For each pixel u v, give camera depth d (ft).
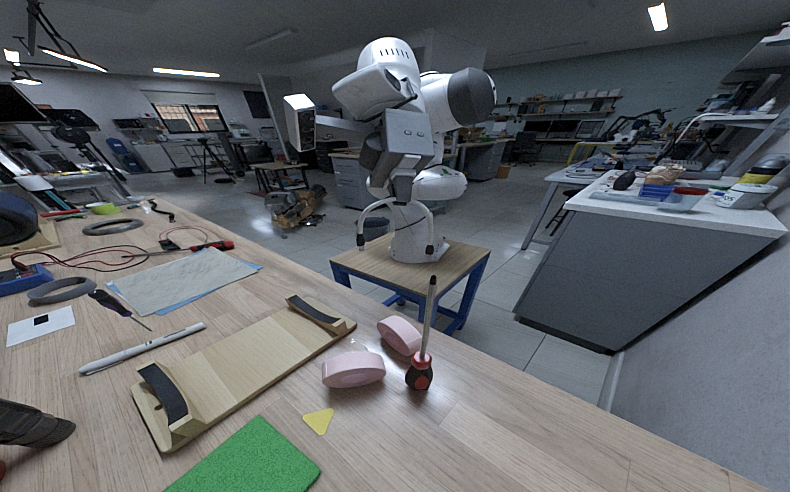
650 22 11.093
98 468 0.783
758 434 1.287
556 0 8.840
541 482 0.727
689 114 15.401
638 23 11.173
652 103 16.009
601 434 0.835
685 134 9.487
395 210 2.337
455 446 0.813
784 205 2.388
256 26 10.414
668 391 2.125
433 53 9.918
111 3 8.172
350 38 12.129
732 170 3.838
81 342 1.256
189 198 12.818
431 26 10.900
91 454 0.817
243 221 9.435
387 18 9.966
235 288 1.650
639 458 0.773
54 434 0.828
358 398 0.964
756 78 6.052
